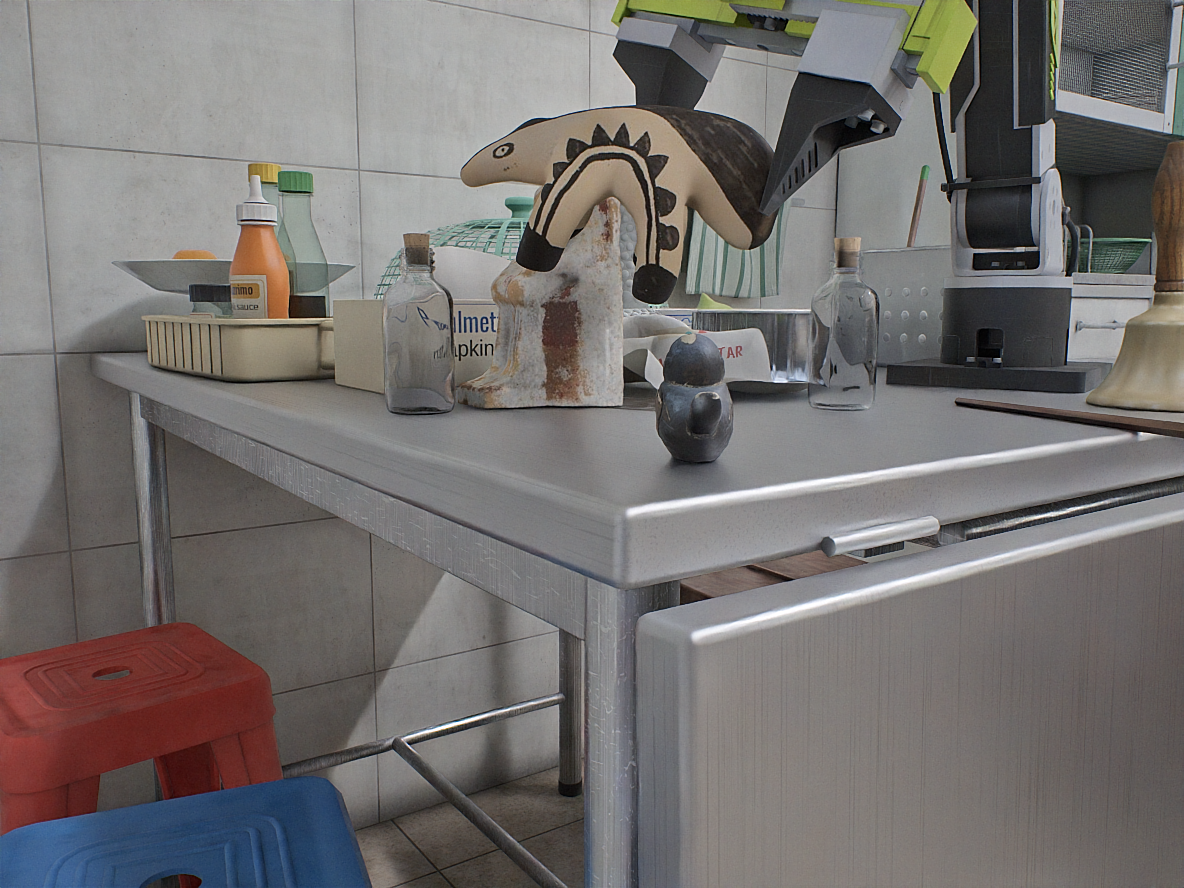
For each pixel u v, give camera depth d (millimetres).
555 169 443
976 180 738
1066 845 410
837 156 1932
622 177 441
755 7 447
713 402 357
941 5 399
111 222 1211
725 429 377
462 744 1598
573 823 1529
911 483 379
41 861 637
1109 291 1784
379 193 1404
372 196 1399
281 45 1302
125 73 1200
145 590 1198
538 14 1515
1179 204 576
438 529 501
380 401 621
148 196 1232
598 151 441
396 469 439
